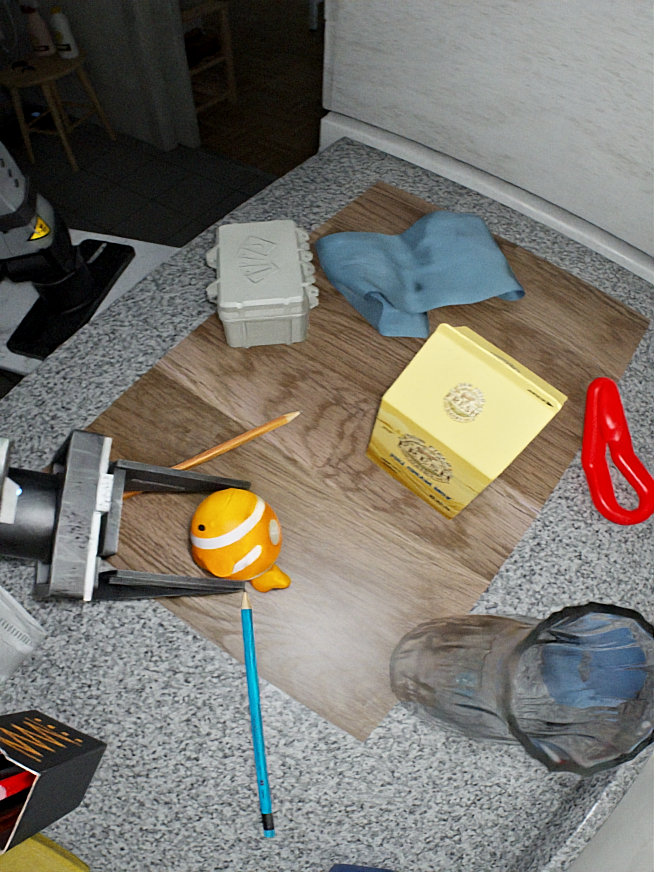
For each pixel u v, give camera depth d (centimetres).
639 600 37.1
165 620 36.3
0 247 44.0
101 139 195.9
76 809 30.0
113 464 30.4
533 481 41.2
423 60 47.2
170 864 28.7
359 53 50.5
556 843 27.0
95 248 63.4
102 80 173.0
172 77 160.6
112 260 62.4
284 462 41.5
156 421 42.8
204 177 183.4
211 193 179.5
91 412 43.1
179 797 30.9
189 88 165.0
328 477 41.1
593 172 47.2
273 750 32.7
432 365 30.7
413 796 31.3
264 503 32.7
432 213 50.8
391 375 44.9
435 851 29.4
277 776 31.9
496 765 32.1
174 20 137.3
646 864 21.6
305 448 42.0
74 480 28.3
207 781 31.5
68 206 177.6
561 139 46.3
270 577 34.1
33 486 28.3
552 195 52.7
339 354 45.7
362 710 33.9
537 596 37.4
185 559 38.2
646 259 53.2
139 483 33.5
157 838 29.5
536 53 39.9
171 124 181.4
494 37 40.7
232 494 31.9
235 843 29.6
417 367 31.2
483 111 48.8
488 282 46.7
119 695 33.9
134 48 147.9
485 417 29.9
